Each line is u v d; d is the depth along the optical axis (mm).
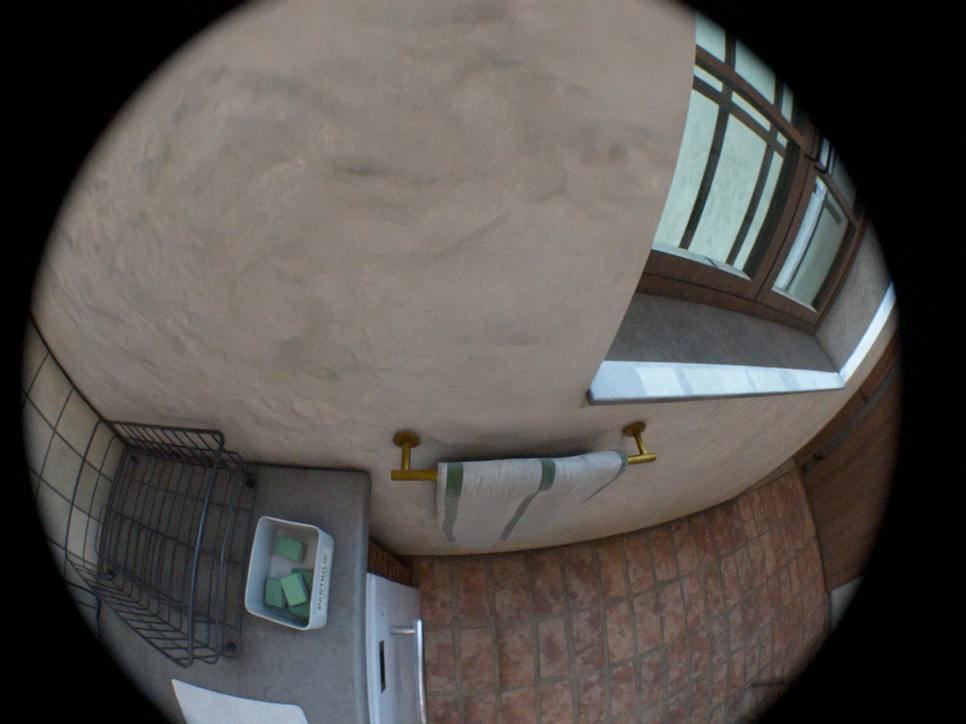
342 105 97
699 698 529
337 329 217
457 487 311
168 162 84
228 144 95
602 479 329
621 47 65
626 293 200
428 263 180
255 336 212
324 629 258
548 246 173
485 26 67
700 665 662
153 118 51
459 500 336
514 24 65
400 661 447
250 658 207
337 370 252
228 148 97
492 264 183
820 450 1089
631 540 1133
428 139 120
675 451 450
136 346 193
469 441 358
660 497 712
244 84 68
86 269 101
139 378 230
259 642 227
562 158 128
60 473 143
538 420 330
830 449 977
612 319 220
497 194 147
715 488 803
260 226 143
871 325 203
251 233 145
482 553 1110
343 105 98
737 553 999
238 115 83
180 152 83
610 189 140
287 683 199
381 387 273
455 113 109
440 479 304
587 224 159
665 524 1167
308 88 85
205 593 247
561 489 329
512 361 254
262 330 208
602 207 150
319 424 318
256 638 229
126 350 193
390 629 415
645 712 576
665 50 57
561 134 116
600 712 630
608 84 87
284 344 223
